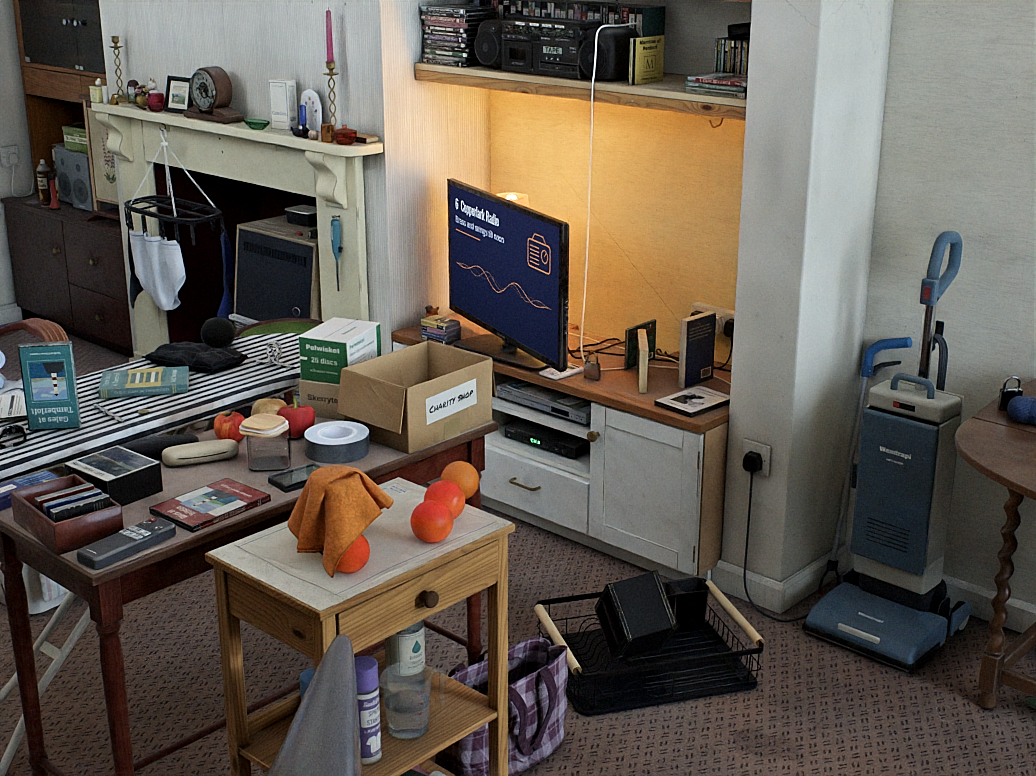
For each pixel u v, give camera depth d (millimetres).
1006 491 3598
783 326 3528
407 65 4212
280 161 4538
